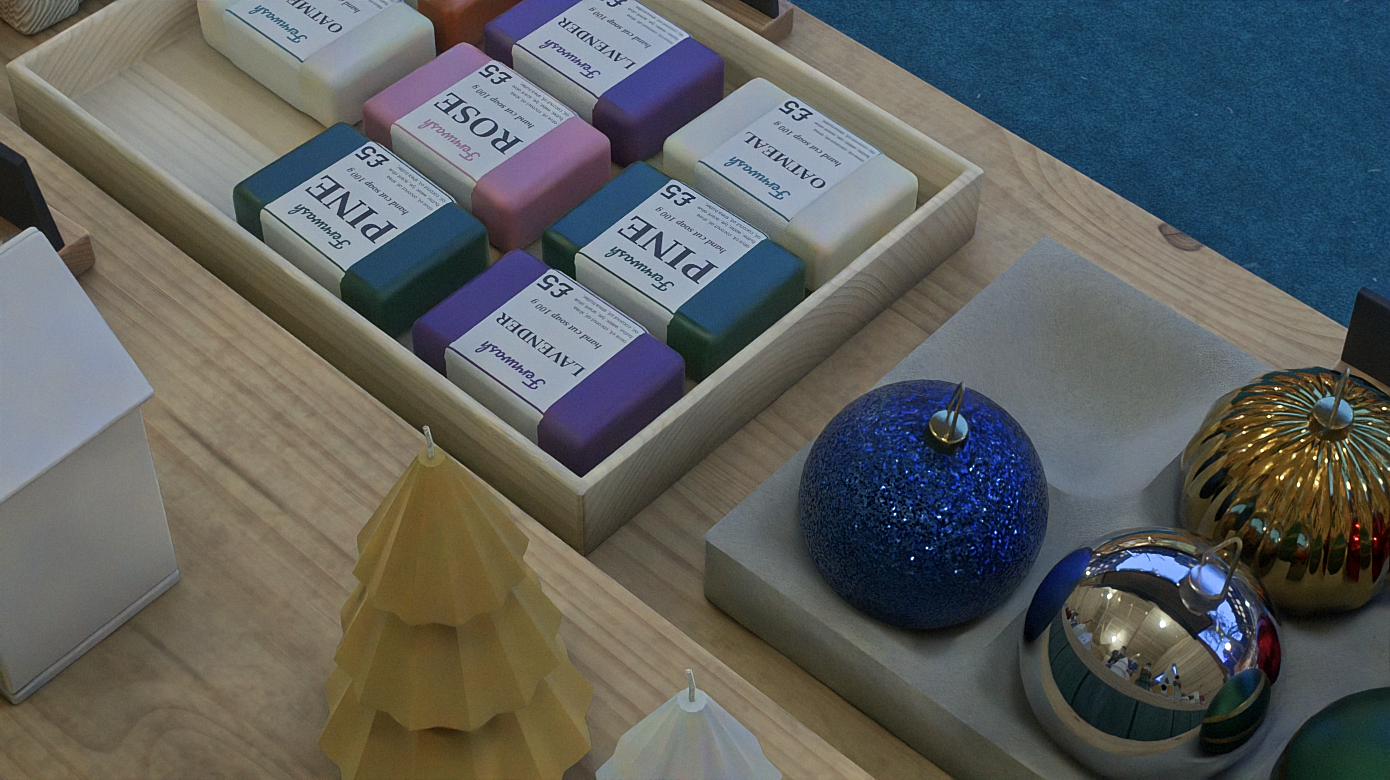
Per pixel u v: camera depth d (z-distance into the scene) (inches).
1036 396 33.36
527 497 31.69
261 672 24.62
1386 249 80.45
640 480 31.62
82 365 22.77
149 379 27.28
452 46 37.67
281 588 25.34
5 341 22.42
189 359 27.50
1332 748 26.35
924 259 34.77
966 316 32.91
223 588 25.33
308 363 27.48
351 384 27.29
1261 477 28.99
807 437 33.07
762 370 32.65
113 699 24.37
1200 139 83.97
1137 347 33.04
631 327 32.55
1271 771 27.60
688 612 31.05
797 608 29.64
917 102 37.75
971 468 28.61
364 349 32.67
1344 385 28.14
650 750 19.46
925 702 28.80
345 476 26.37
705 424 32.20
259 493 26.19
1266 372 30.32
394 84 35.86
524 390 31.76
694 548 31.75
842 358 34.07
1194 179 82.60
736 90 35.99
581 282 33.76
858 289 33.60
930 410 29.00
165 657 24.73
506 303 32.84
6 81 37.75
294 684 24.53
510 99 35.62
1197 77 86.18
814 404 33.48
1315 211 81.63
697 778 19.34
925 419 28.90
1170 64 86.63
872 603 29.28
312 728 24.17
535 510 31.74
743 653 30.63
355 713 23.03
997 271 35.28
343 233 33.68
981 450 28.75
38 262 22.69
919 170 35.48
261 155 36.36
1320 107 85.18
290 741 24.07
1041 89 85.62
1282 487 28.86
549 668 22.55
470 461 32.30
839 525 28.96
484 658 21.96
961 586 28.84
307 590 25.32
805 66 36.18
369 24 36.75
